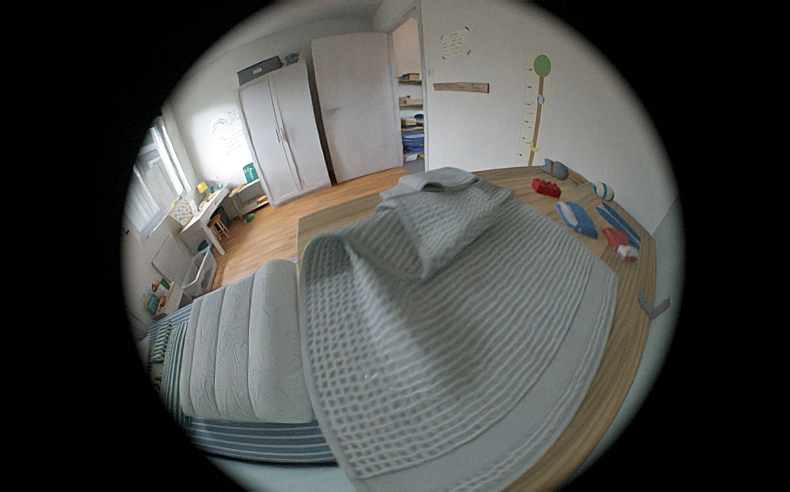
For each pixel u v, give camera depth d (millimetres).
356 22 1063
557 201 287
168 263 856
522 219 244
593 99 261
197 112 889
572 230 227
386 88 1727
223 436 220
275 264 626
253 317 485
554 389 93
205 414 211
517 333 138
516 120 692
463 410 101
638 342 80
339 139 2009
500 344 134
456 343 139
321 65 1213
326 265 207
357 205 293
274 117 1389
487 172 364
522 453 62
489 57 551
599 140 339
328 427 94
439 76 986
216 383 294
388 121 2076
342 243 229
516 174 365
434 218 222
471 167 1226
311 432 342
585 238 213
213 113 1081
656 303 92
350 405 109
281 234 1763
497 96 701
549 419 76
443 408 105
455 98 999
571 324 129
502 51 460
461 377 117
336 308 170
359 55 1275
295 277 661
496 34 398
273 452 251
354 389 119
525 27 255
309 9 566
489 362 125
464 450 77
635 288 129
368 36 1095
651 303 100
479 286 176
